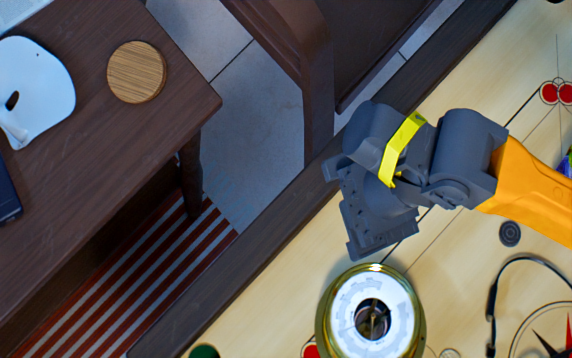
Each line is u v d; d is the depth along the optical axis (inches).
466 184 63.37
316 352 78.82
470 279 80.76
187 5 115.83
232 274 79.51
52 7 96.77
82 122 93.76
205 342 78.80
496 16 86.23
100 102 94.34
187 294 78.97
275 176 110.70
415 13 97.49
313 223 81.62
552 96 85.17
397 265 80.89
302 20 87.59
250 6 97.20
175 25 115.12
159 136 93.63
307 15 87.73
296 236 81.29
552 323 79.97
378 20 97.07
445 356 78.71
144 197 103.66
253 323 79.29
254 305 79.68
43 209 91.41
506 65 85.81
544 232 65.62
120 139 93.43
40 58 94.06
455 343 79.33
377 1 97.60
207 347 80.13
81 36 96.06
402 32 97.32
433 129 65.61
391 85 84.19
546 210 64.19
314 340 79.08
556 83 85.49
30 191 91.82
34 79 94.23
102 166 92.68
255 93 113.22
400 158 64.93
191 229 108.61
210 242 108.29
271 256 80.12
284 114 112.66
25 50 93.98
